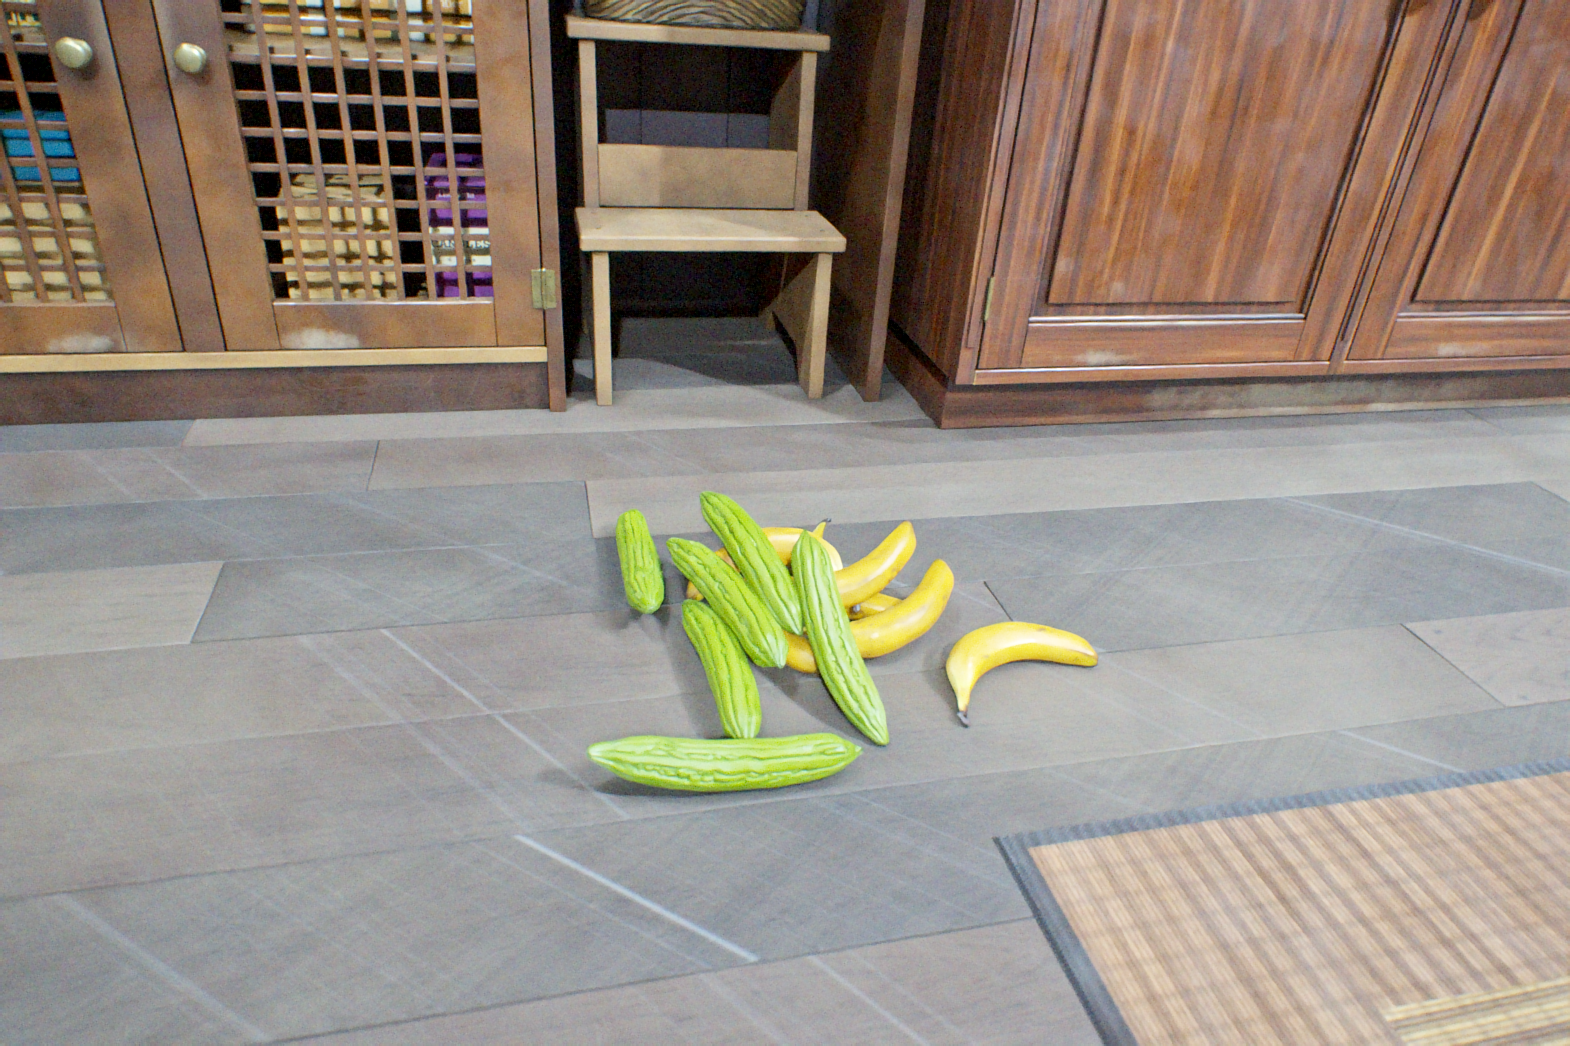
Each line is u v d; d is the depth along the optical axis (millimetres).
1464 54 1162
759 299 1617
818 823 706
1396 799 760
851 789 737
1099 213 1157
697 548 898
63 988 562
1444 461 1329
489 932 612
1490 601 1029
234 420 1187
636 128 1482
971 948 626
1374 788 769
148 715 753
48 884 620
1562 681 916
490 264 1177
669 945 613
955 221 1189
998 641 859
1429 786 775
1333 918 659
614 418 1266
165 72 1001
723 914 635
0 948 580
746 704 763
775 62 1429
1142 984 606
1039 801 740
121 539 954
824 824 706
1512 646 960
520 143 1107
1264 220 1212
